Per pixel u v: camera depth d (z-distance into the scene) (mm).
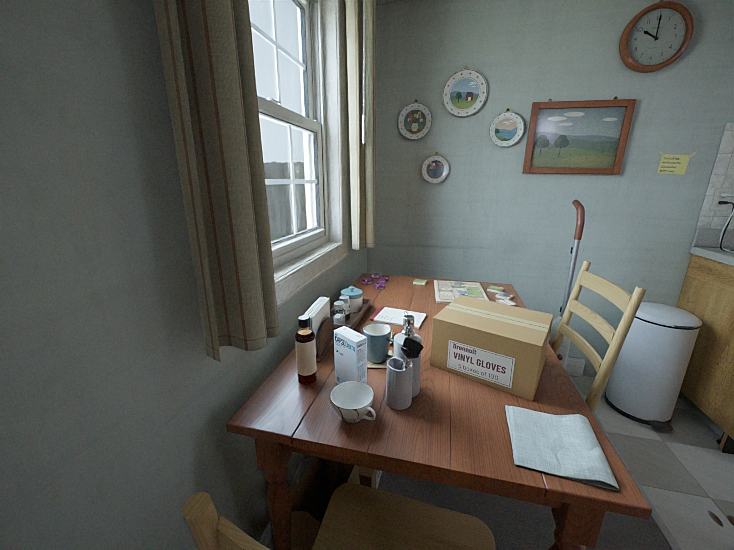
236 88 533
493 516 1231
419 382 782
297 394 785
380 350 892
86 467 492
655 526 1199
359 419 696
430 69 1859
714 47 1553
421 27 1814
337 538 745
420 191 2054
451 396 781
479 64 1796
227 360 810
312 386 816
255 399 766
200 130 561
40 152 410
